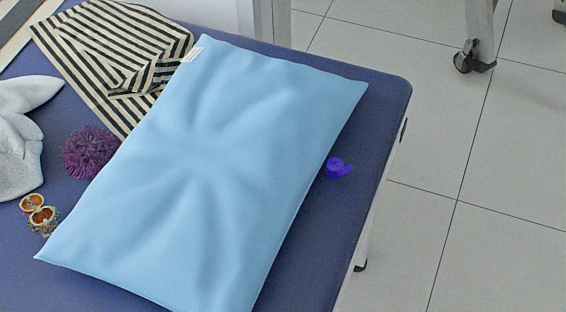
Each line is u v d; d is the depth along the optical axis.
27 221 1.018
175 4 1.375
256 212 0.920
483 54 2.045
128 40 1.251
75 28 1.276
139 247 0.905
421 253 1.733
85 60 1.224
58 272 0.961
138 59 1.220
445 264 1.712
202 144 0.993
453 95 2.063
